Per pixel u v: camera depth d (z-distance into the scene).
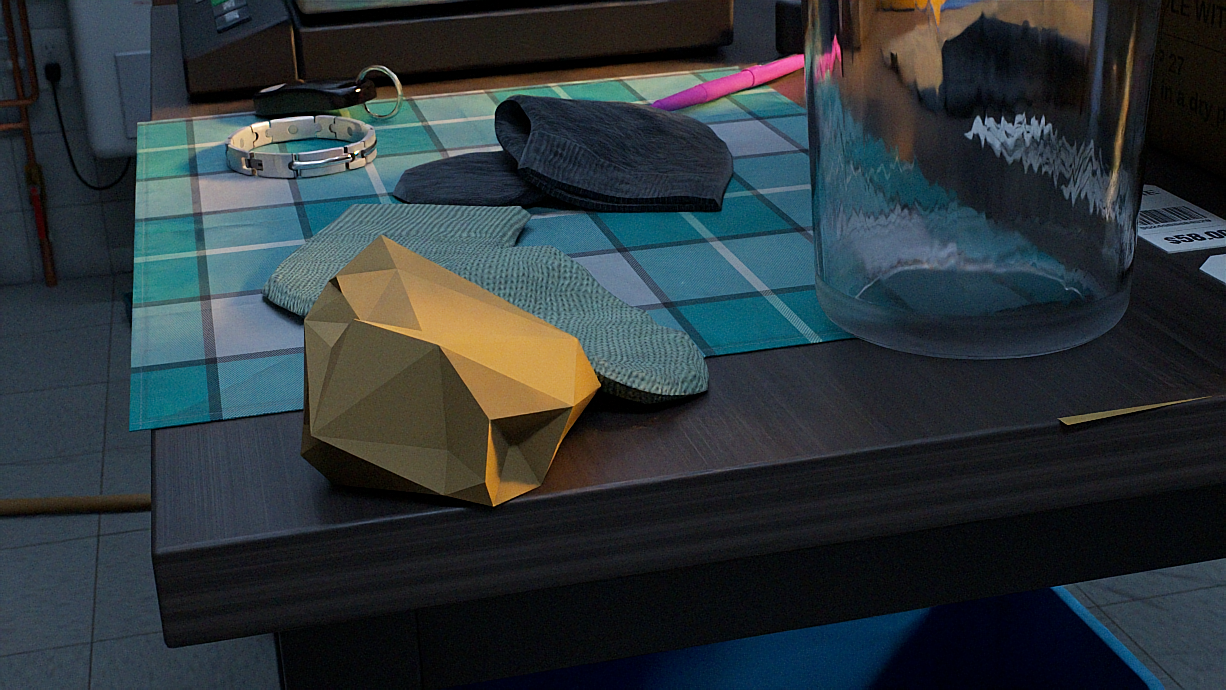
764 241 0.675
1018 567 0.572
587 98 0.915
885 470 0.500
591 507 0.481
